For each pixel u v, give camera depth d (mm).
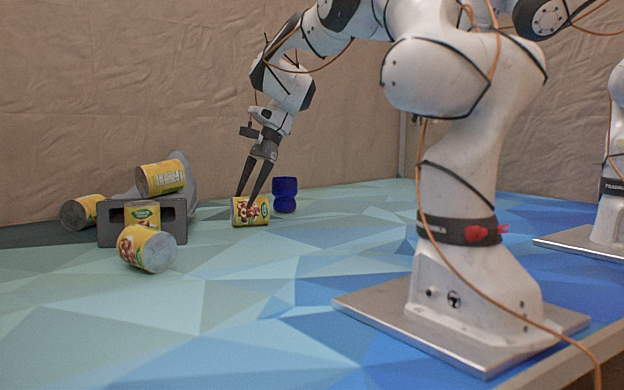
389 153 2419
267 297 887
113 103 1581
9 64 1412
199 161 1774
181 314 817
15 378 647
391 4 862
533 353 701
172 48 1683
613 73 1133
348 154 2256
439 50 707
